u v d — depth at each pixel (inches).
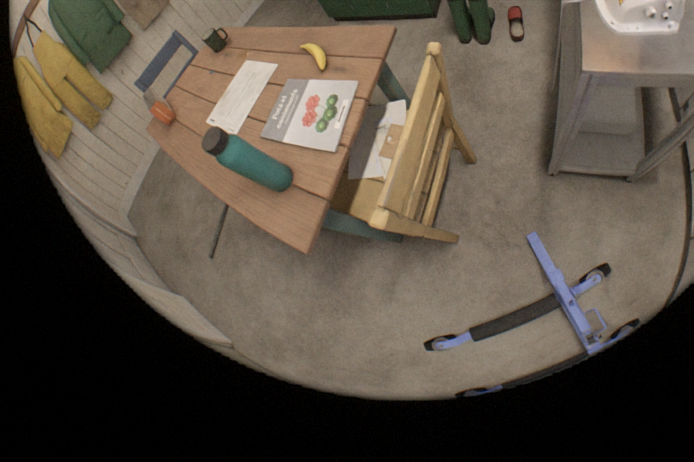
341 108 27.13
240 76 36.84
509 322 19.29
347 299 29.58
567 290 19.64
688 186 24.60
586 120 34.26
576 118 23.60
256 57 39.25
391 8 76.23
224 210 45.96
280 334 22.86
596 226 28.44
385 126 36.55
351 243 38.01
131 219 43.64
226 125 29.95
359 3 78.40
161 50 44.73
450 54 65.19
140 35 68.38
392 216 15.08
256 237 40.95
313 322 25.85
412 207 20.25
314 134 25.50
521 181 38.90
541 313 18.97
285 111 28.90
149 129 33.41
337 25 88.37
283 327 24.41
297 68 34.43
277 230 18.40
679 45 15.91
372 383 13.47
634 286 17.16
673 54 15.70
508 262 29.44
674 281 12.30
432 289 29.07
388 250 35.88
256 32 44.92
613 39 19.05
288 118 27.99
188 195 51.12
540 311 19.22
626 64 17.07
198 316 20.63
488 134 47.49
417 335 22.75
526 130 45.46
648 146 33.62
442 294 28.04
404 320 25.38
